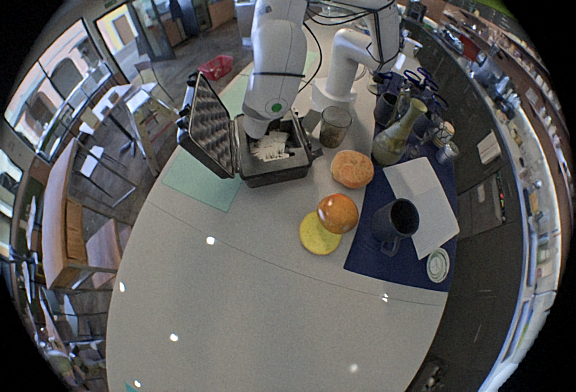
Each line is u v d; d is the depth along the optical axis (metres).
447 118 1.554
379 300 0.332
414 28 2.163
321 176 0.455
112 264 0.820
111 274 0.791
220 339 0.305
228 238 0.399
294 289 0.354
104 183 1.619
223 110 0.410
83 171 1.182
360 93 0.592
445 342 0.626
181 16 2.428
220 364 0.276
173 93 2.187
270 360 0.286
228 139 0.401
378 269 0.361
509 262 0.406
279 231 0.404
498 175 0.692
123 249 1.073
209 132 0.311
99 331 0.864
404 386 0.205
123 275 0.350
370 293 0.341
